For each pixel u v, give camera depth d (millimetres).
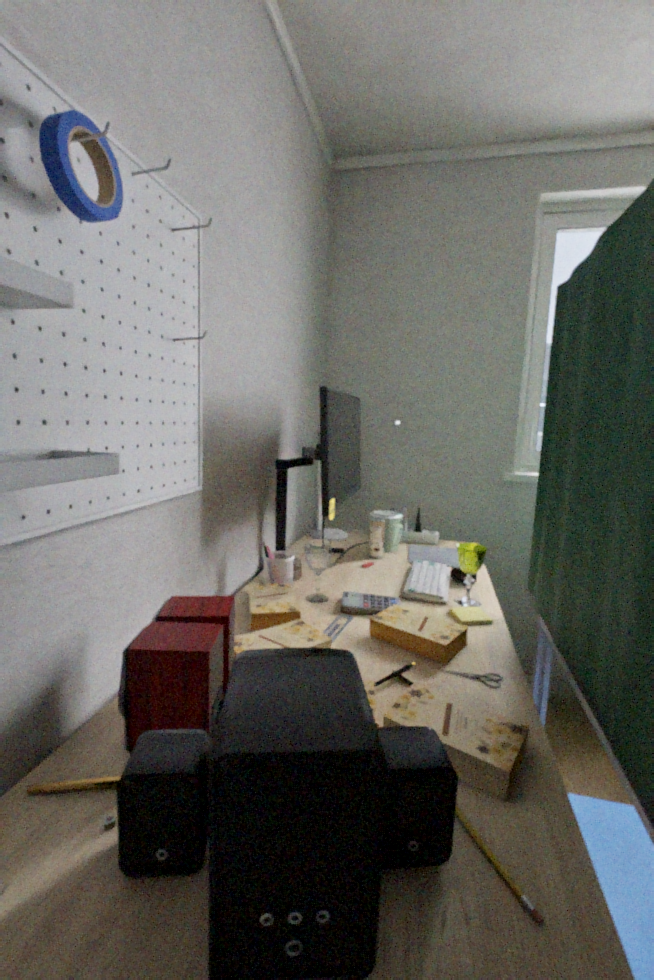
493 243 1908
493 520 2047
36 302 501
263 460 1434
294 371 1687
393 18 1292
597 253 810
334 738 364
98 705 759
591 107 1619
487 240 1912
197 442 970
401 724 652
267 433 1453
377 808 363
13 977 378
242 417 1255
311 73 1508
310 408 1939
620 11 1245
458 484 2061
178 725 614
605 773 1626
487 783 587
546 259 1961
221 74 1019
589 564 766
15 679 598
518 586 2058
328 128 1789
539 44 1361
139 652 600
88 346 649
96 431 676
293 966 377
